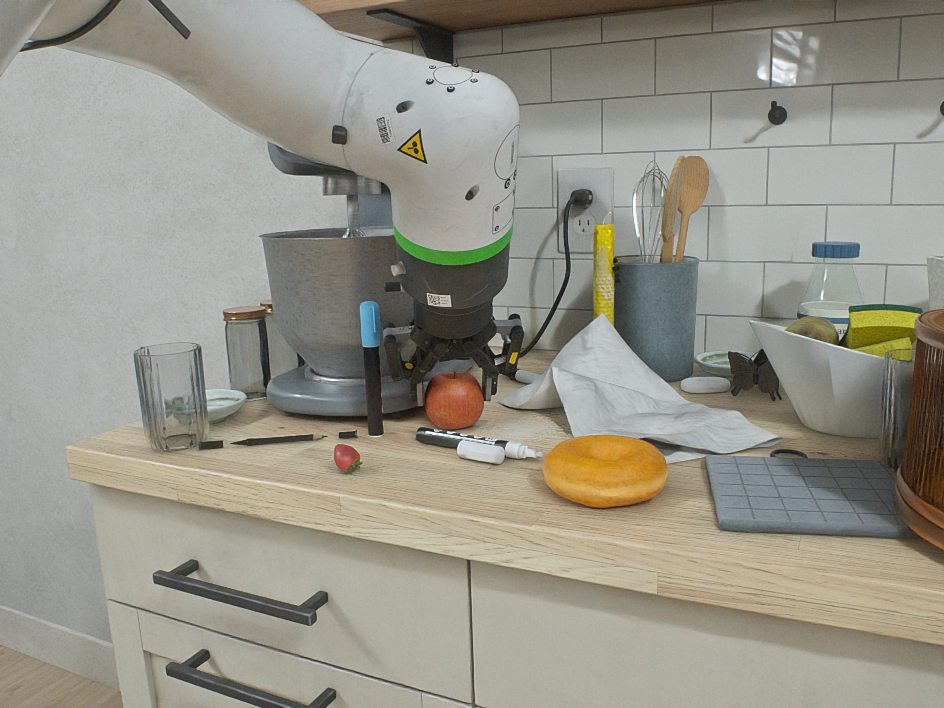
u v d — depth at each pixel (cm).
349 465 71.4
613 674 62.0
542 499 65.1
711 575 54.5
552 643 63.8
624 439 68.1
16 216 173.4
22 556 198.8
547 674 64.6
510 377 105.0
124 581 86.4
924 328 53.4
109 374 169.8
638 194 112.1
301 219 139.6
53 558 192.8
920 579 49.7
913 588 48.9
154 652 86.7
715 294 110.3
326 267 84.5
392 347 77.5
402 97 59.1
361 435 83.6
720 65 104.0
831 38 97.6
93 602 189.2
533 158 117.8
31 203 170.3
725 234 108.1
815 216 102.6
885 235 99.4
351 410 86.8
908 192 97.3
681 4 104.6
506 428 84.4
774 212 104.7
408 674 71.1
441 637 68.6
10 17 14.8
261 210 143.0
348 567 71.7
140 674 88.7
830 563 52.4
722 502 60.9
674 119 107.9
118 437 85.2
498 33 116.3
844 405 75.5
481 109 57.8
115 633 89.2
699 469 70.6
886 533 55.4
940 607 48.3
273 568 75.9
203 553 79.8
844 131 99.1
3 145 170.8
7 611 204.9
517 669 65.8
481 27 117.1
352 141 61.7
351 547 71.0
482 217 63.3
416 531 64.8
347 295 85.2
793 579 52.1
